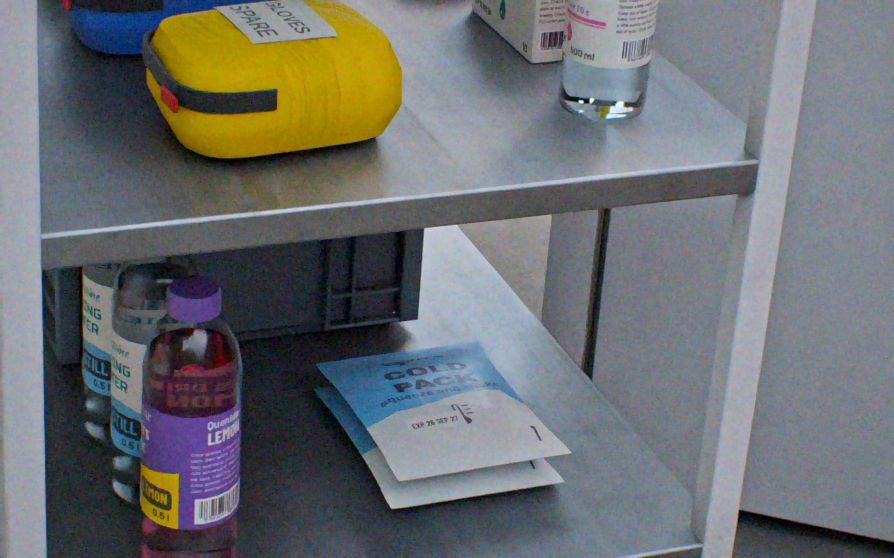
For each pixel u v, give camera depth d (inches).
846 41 68.29
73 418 65.08
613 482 63.96
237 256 68.10
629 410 76.07
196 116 52.39
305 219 51.83
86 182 52.11
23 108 47.82
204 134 52.52
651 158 55.69
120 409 59.60
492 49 61.78
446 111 57.52
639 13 56.25
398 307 70.93
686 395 75.19
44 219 50.18
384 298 70.85
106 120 55.47
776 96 55.24
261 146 53.18
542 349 70.87
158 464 56.42
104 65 58.74
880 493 74.66
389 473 62.56
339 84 53.37
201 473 56.36
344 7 56.10
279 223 51.61
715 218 72.09
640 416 76.05
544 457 62.51
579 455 65.17
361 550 59.95
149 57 54.13
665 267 73.36
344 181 53.16
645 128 57.41
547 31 60.65
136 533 59.94
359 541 60.33
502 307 73.29
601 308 74.70
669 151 56.17
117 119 55.57
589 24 56.37
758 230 56.97
